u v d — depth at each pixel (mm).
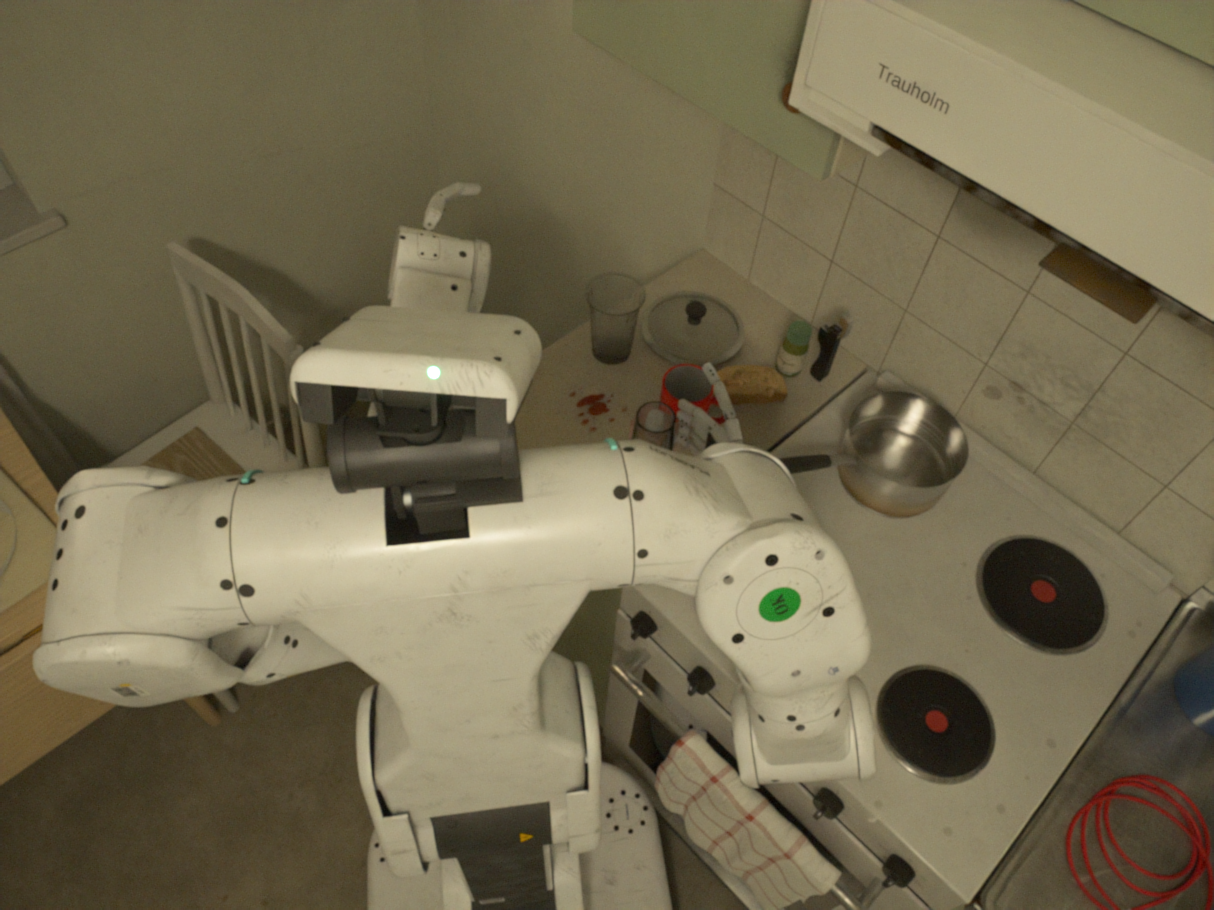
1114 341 1124
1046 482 1340
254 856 1799
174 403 2125
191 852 1795
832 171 905
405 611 562
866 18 640
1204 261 557
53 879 1747
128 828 1815
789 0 806
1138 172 557
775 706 674
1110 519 1287
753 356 1488
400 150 2136
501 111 1899
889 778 1081
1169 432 1137
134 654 532
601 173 1758
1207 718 1115
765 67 871
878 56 650
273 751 1928
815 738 692
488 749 735
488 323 519
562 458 572
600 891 1457
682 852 1853
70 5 1428
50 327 1766
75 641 524
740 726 775
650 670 1347
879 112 677
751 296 1575
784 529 559
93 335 1849
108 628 532
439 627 582
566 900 1197
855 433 1383
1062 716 1139
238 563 523
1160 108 554
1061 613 1221
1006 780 1086
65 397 1893
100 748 1908
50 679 544
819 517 1303
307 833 1832
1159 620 1231
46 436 1836
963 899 1003
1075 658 1189
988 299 1235
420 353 460
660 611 1201
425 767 743
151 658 539
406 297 840
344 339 474
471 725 697
